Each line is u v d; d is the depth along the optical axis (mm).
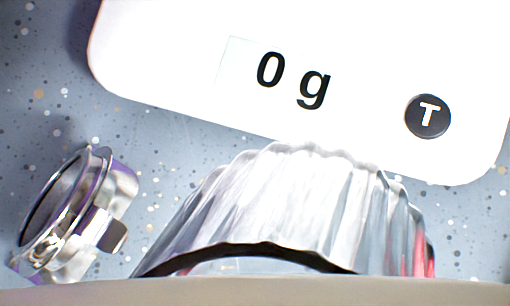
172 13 566
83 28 587
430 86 550
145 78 560
